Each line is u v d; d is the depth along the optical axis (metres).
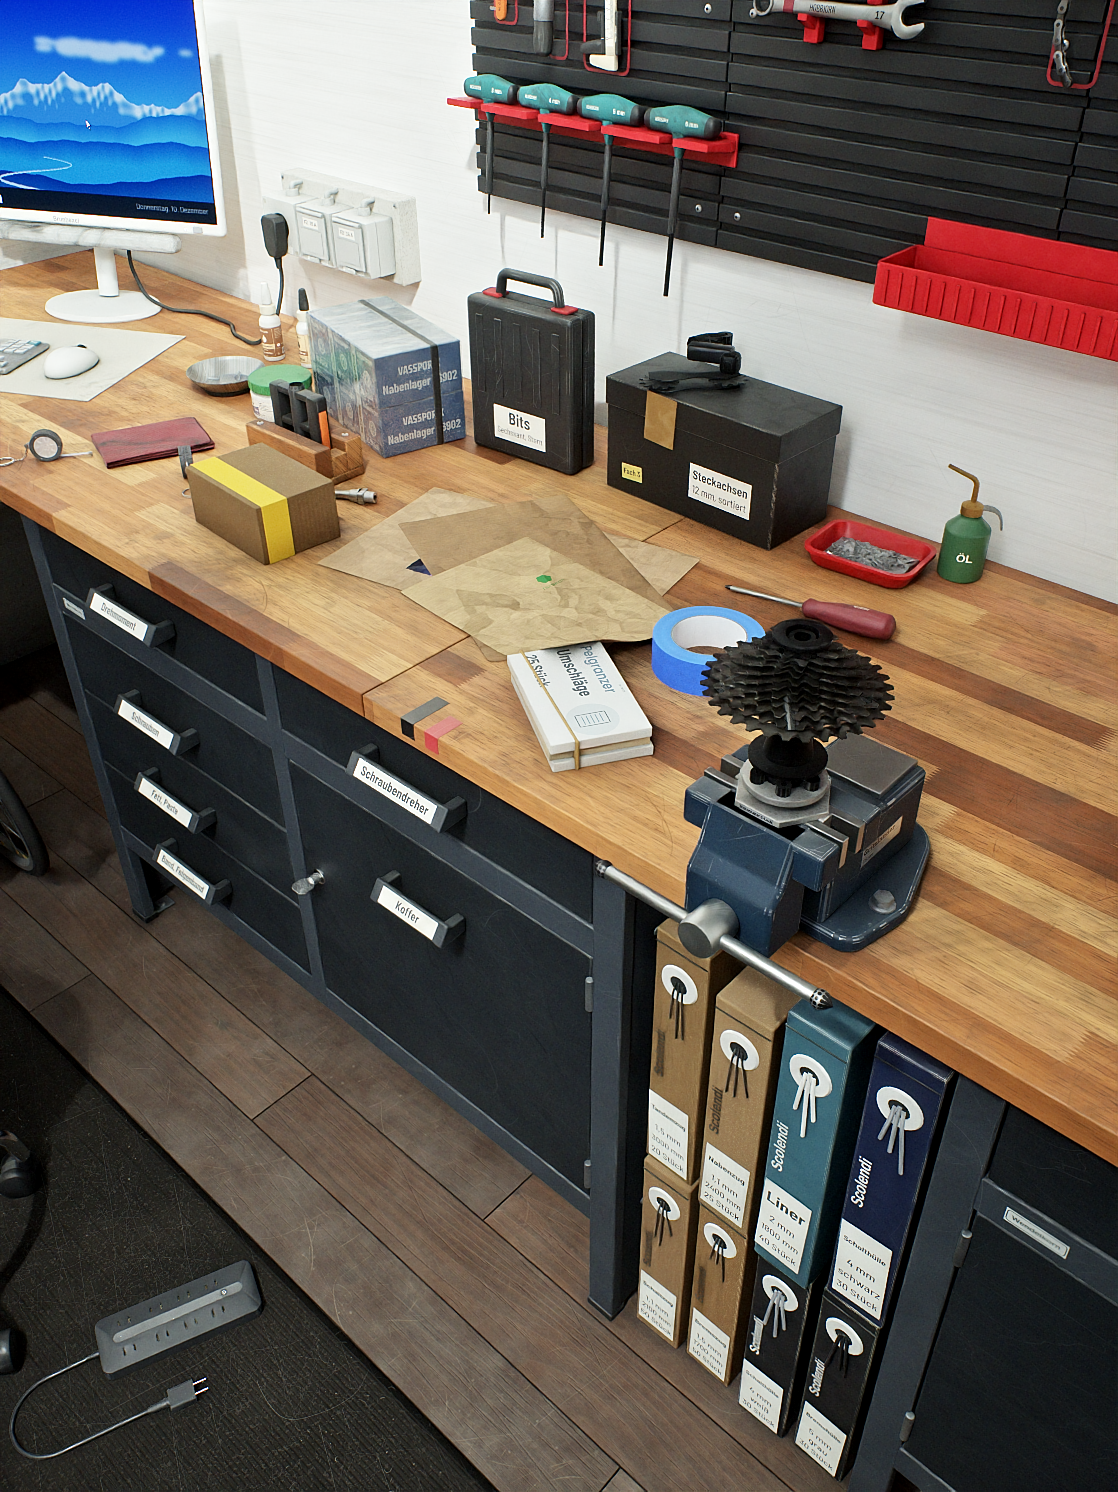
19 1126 1.882
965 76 1.293
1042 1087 0.902
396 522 1.610
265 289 2.017
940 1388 1.205
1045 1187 0.987
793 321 1.589
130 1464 1.502
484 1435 1.528
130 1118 1.896
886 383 1.539
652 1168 1.440
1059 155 1.265
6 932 2.210
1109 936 1.020
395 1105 1.912
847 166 1.428
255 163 2.175
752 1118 1.256
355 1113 1.900
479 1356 1.605
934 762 1.205
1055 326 1.256
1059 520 1.466
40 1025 2.050
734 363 1.553
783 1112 1.201
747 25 1.436
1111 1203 0.947
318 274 2.192
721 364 1.560
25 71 2.055
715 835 0.951
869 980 0.984
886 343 1.516
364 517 1.624
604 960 1.269
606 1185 1.481
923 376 1.502
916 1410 1.250
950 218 1.375
